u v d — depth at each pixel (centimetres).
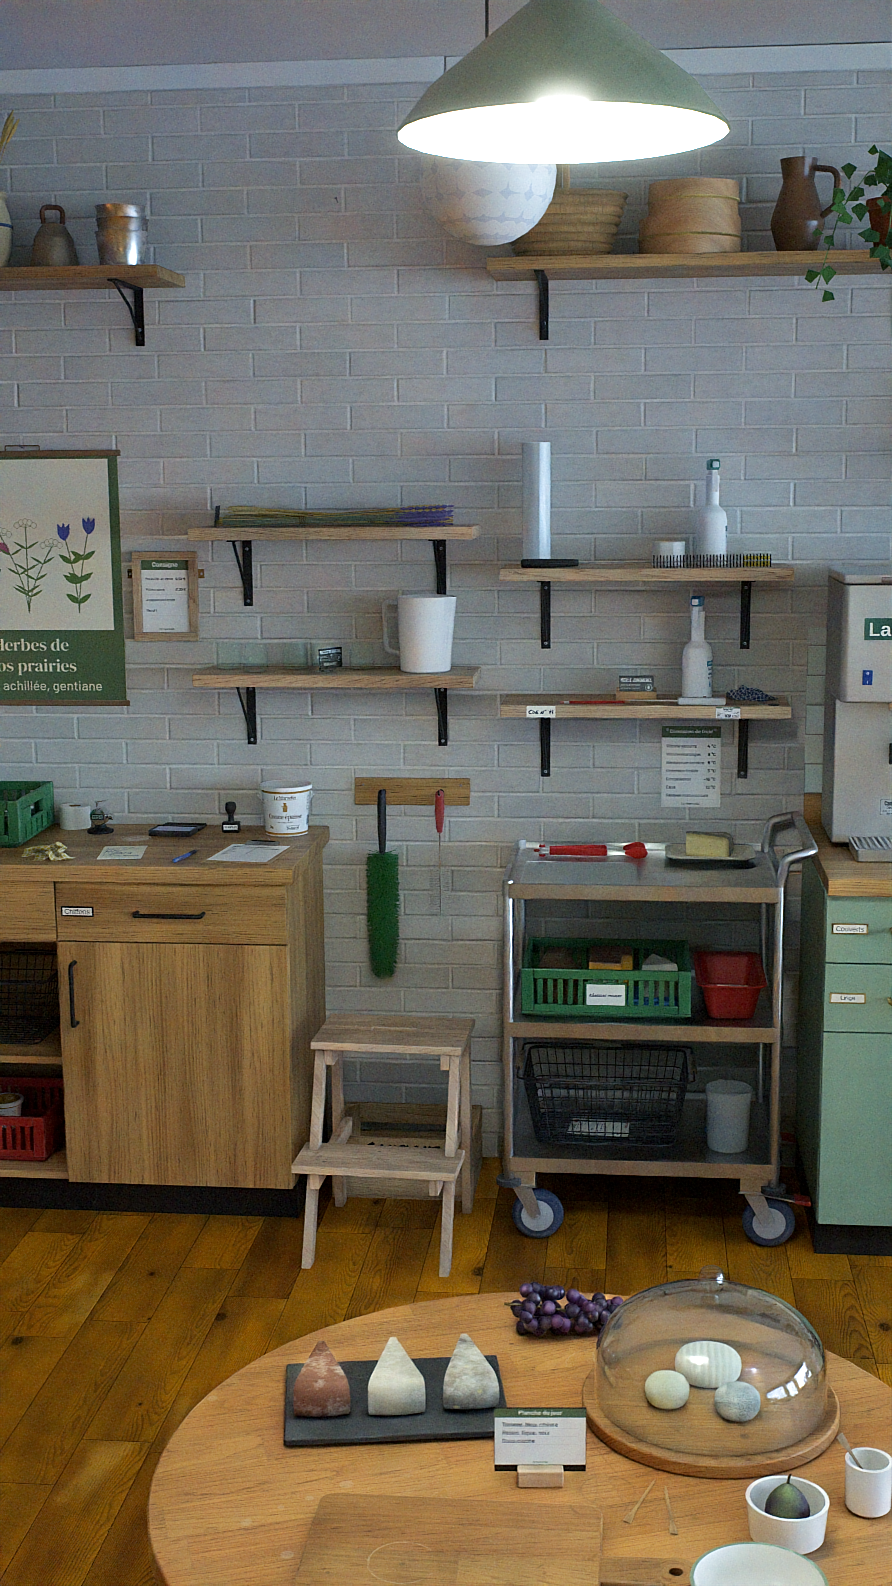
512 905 417.0
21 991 489.5
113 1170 442.4
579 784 465.4
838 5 392.4
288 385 455.9
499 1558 181.3
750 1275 412.6
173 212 451.6
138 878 427.0
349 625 464.6
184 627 468.3
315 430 457.1
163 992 433.3
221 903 428.0
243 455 460.1
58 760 478.7
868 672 412.7
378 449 456.3
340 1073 446.5
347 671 453.3
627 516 452.7
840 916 403.1
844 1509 192.5
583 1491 196.3
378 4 388.4
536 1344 229.5
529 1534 185.4
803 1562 174.2
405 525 441.8
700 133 181.7
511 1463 198.0
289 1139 436.3
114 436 462.6
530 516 445.0
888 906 401.6
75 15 395.6
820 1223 415.6
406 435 455.0
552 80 161.6
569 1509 189.8
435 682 442.6
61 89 446.8
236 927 428.7
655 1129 448.8
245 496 461.8
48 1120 453.0
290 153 446.3
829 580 440.5
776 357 442.6
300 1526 190.2
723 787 461.7
